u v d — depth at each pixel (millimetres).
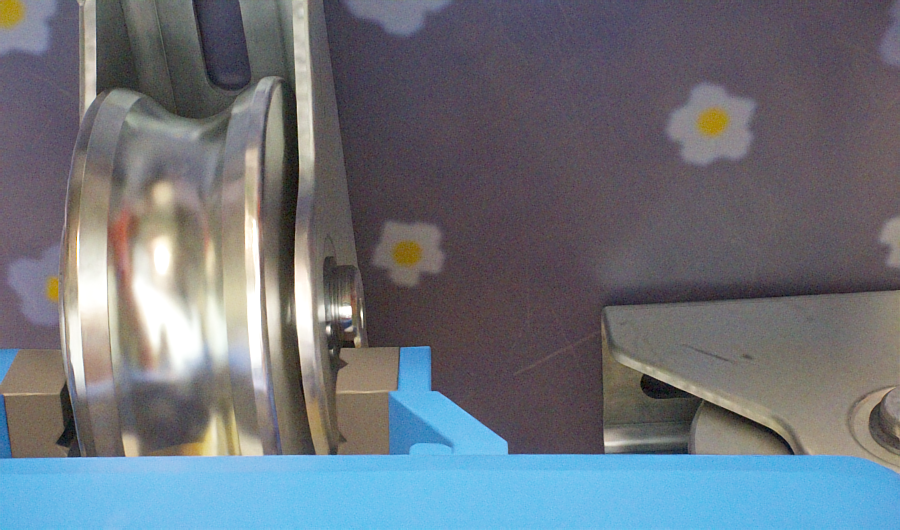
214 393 219
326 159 258
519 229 301
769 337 291
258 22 275
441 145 292
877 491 188
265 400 214
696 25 280
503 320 312
